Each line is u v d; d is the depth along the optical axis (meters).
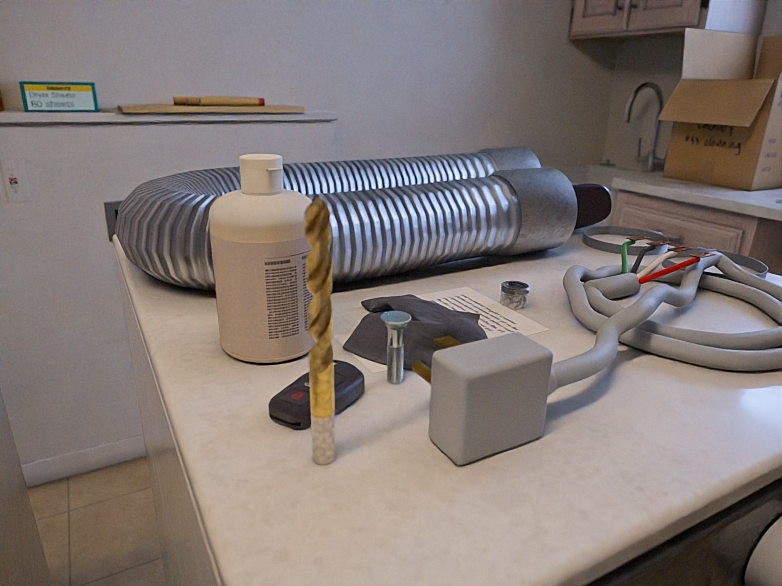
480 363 0.308
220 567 0.255
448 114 2.174
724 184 1.728
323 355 0.296
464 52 2.124
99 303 1.665
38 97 1.432
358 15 1.884
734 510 0.325
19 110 1.507
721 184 1.736
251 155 0.413
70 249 1.583
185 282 0.550
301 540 0.264
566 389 0.402
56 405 1.696
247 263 0.396
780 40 1.894
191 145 1.653
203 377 0.407
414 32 2.001
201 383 0.399
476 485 0.303
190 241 0.520
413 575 0.247
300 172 0.761
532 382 0.323
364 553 0.258
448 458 0.325
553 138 2.472
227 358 0.436
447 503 0.290
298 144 1.809
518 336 0.342
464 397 0.301
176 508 0.448
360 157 2.049
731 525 0.322
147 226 0.536
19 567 0.670
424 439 0.342
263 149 1.760
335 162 0.804
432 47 2.053
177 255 0.524
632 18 2.039
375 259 0.573
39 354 1.629
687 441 0.346
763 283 0.585
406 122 2.096
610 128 2.596
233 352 0.427
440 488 0.300
